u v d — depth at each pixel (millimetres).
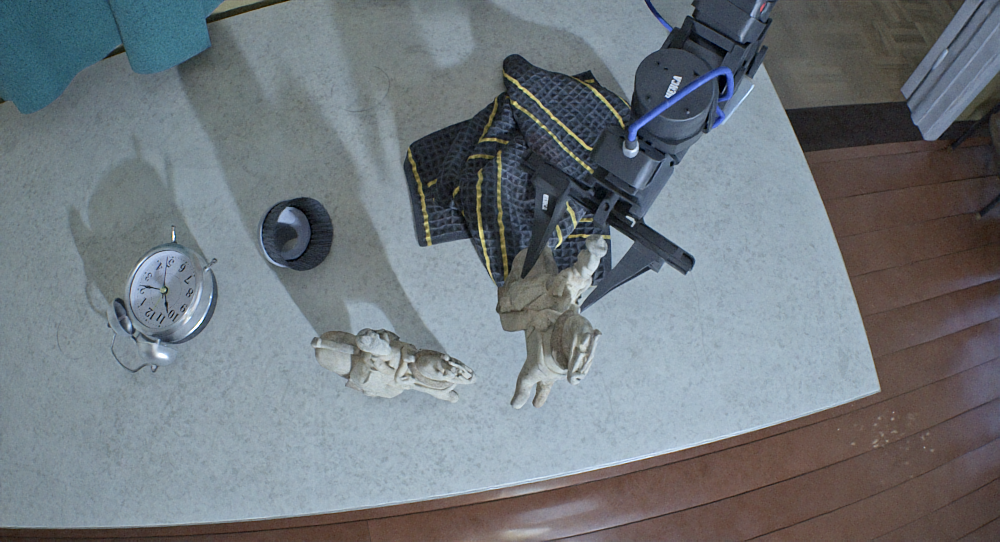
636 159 447
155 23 652
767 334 654
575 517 1334
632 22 792
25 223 734
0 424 643
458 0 812
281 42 802
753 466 1349
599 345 658
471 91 761
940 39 1392
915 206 1542
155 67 712
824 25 1752
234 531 1337
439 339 665
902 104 1649
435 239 698
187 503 615
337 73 779
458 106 754
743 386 638
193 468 627
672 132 486
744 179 714
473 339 664
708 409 632
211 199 728
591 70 767
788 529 1296
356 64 782
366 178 727
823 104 1651
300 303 683
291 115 761
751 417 627
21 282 705
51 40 650
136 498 616
